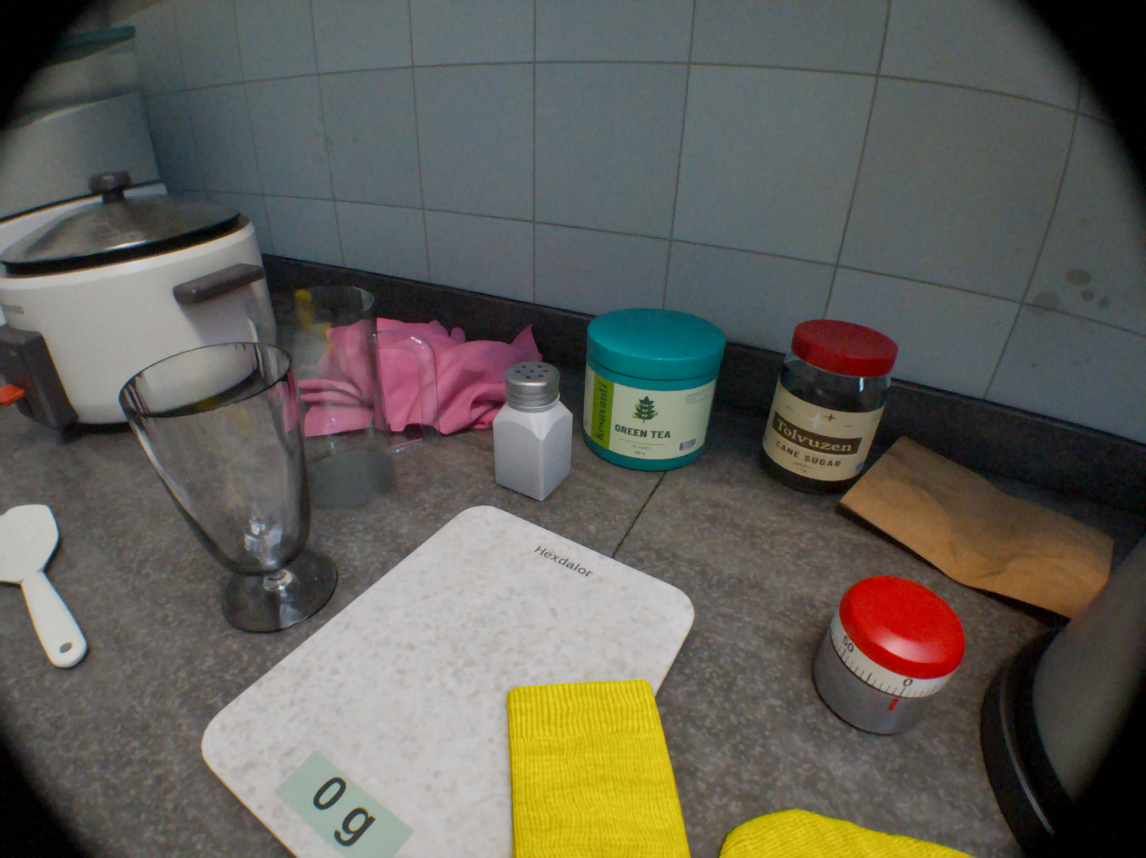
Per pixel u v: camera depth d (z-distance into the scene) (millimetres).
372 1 539
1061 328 394
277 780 222
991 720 251
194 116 747
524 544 353
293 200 728
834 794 237
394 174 631
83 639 286
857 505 396
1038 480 444
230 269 483
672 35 434
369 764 231
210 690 275
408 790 223
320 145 662
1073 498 429
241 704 251
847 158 418
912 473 414
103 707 259
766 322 512
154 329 448
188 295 438
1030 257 385
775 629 321
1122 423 396
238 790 216
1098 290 368
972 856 196
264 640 305
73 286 400
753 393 539
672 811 215
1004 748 231
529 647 288
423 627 297
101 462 446
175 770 236
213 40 663
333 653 280
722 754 256
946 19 340
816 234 456
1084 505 420
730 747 259
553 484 425
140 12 703
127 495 410
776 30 398
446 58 535
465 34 514
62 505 395
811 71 401
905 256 431
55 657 272
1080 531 369
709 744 261
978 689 281
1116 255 350
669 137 476
